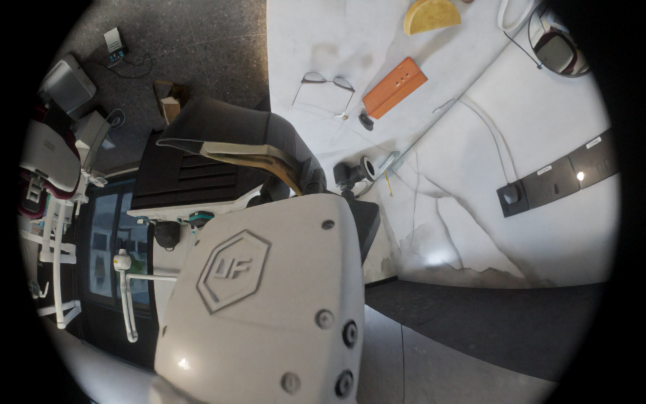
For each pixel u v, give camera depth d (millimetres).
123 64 524
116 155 1296
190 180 1151
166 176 1119
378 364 402
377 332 429
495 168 337
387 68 336
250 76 1097
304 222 70
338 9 199
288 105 433
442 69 317
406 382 255
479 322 222
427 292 532
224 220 93
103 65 409
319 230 65
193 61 811
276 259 60
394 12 196
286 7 186
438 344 200
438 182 578
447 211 543
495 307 238
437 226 596
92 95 488
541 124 175
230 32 712
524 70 166
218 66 928
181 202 1115
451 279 509
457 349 161
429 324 308
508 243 301
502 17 111
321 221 68
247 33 755
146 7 294
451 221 525
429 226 642
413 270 743
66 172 318
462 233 474
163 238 1243
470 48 233
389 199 941
